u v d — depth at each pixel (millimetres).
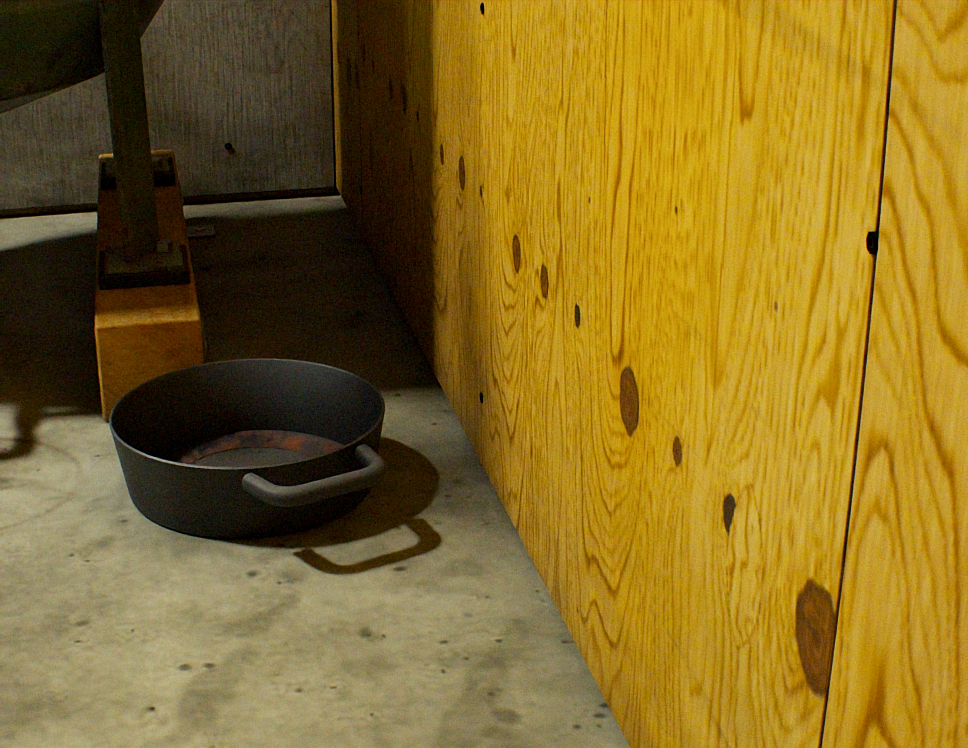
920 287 499
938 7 468
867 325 542
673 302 744
